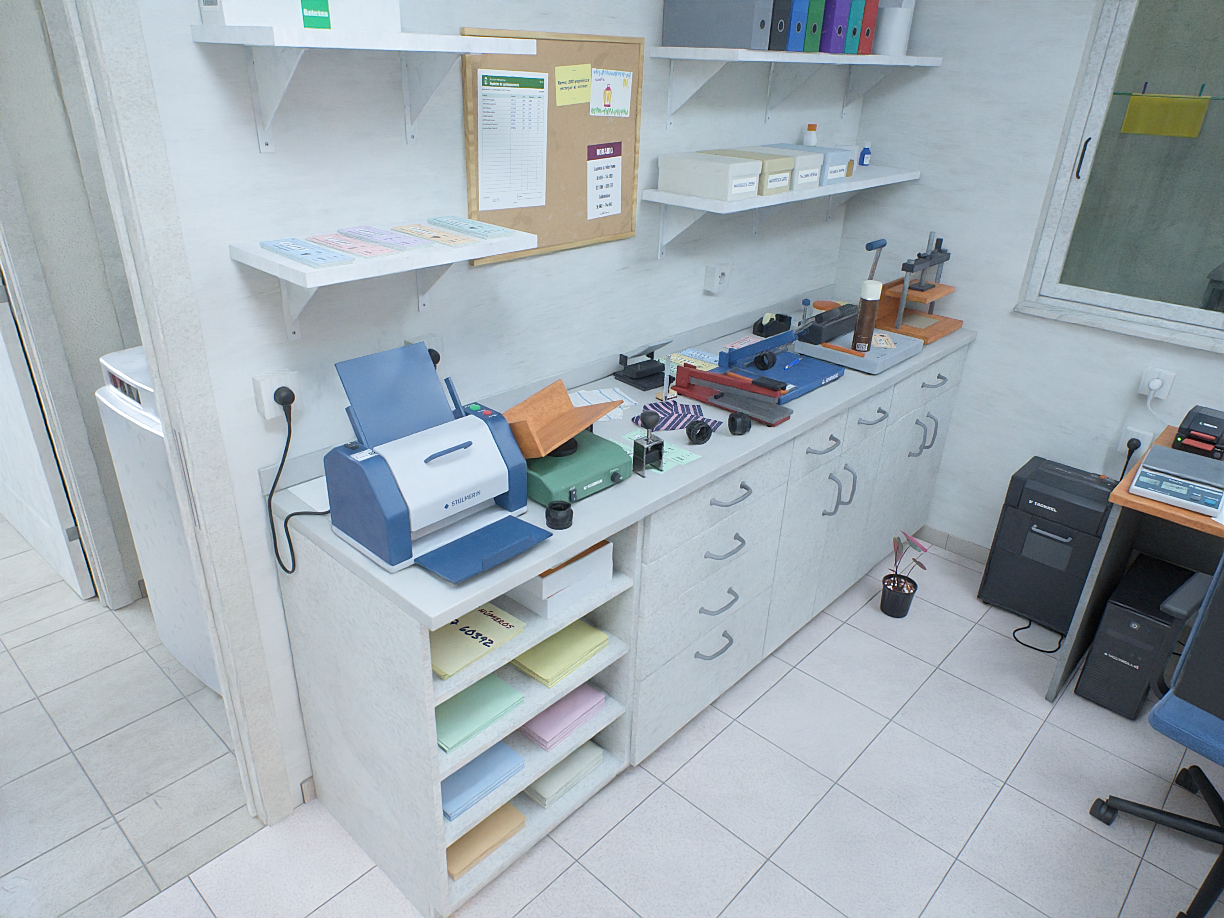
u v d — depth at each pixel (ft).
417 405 5.316
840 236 10.645
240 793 7.064
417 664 4.872
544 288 7.090
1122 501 7.195
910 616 9.623
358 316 5.849
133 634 8.888
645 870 6.522
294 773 6.817
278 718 6.506
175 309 4.894
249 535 5.786
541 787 6.649
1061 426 9.527
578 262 7.290
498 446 5.337
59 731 7.639
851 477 8.573
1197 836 6.672
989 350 9.817
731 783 7.328
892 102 9.710
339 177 5.409
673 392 7.563
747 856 6.667
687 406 7.401
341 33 4.198
